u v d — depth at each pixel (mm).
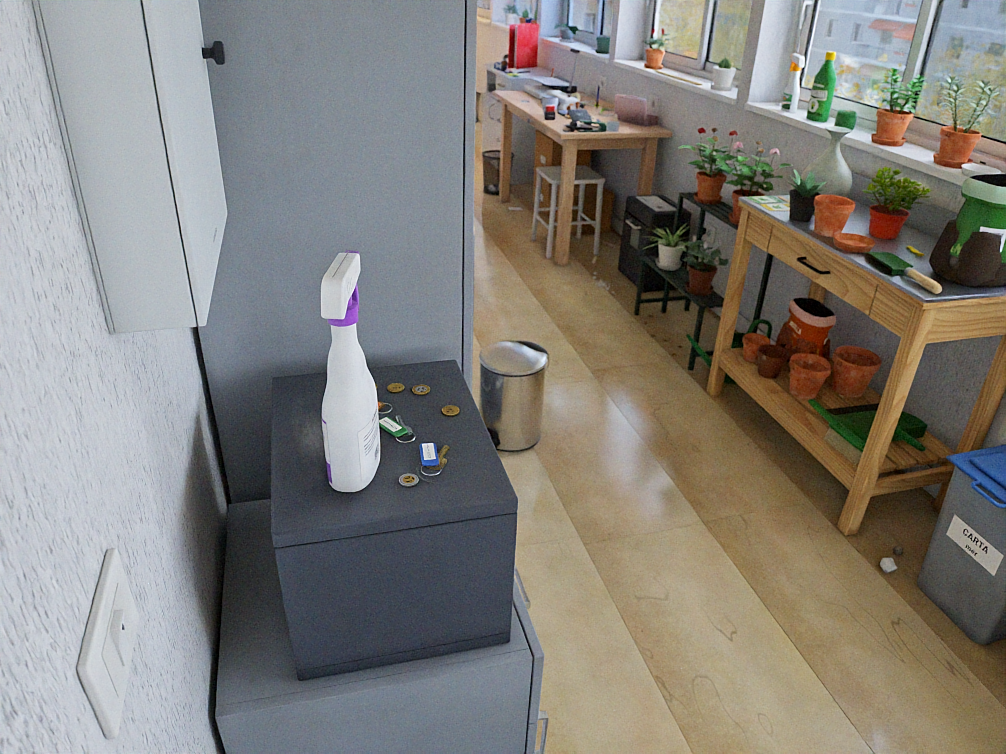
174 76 601
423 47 960
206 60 900
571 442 2607
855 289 2074
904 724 1642
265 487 1238
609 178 4712
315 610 853
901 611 1946
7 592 381
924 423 2308
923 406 2406
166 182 586
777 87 3178
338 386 790
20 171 460
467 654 955
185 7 701
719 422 2749
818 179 2409
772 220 2382
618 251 4342
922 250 2130
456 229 1099
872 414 2427
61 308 517
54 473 471
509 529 868
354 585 849
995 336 2108
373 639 902
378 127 996
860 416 2414
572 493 2358
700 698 1701
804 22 3017
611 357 3175
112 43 527
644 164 3943
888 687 1731
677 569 2072
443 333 1181
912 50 2492
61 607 455
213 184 812
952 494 1857
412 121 1004
